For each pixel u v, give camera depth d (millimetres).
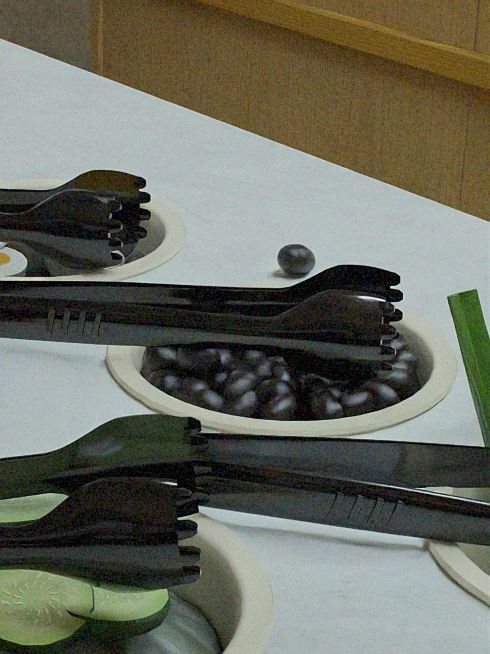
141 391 718
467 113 2070
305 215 943
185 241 898
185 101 2498
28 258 893
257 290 777
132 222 891
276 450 640
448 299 659
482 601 583
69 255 837
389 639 560
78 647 552
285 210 950
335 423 697
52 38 3573
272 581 590
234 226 922
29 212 836
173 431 576
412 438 695
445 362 757
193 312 731
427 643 558
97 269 863
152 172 1003
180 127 1090
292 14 2247
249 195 971
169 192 971
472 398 664
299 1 2252
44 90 1159
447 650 555
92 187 888
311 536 619
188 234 908
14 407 708
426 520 607
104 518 522
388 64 2153
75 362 752
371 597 583
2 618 536
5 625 534
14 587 546
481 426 663
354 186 993
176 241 886
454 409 722
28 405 710
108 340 744
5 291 781
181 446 581
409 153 2164
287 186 989
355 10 2175
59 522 525
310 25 2226
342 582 591
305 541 616
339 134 2257
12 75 1192
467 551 672
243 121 2405
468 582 587
